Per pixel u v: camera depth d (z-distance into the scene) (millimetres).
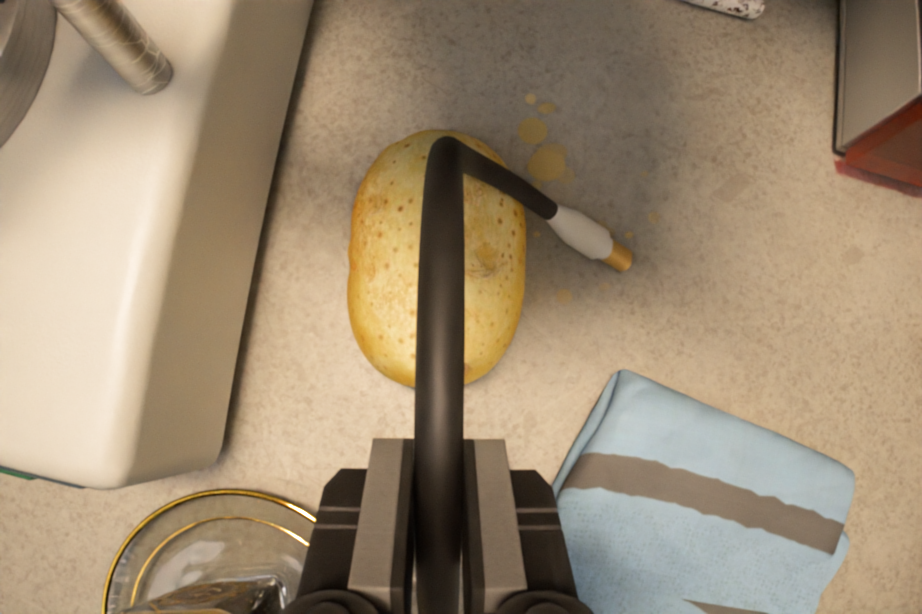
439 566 110
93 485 181
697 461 263
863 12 287
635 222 301
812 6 320
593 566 250
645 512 261
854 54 293
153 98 193
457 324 107
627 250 287
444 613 118
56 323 183
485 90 307
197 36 197
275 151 279
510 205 248
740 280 299
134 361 186
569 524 250
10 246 186
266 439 283
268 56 248
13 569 271
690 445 263
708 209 303
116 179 189
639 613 262
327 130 302
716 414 270
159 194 191
